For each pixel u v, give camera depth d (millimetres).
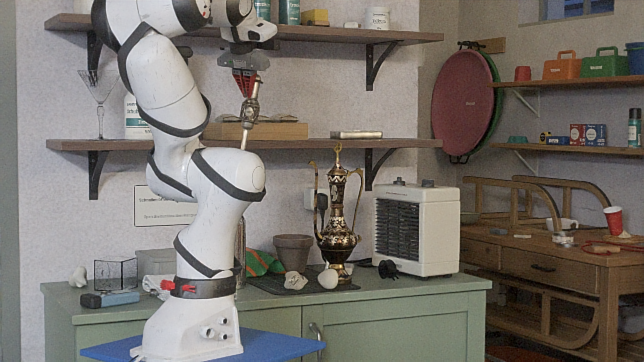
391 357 2394
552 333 4123
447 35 5290
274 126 2465
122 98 2477
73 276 2329
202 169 1736
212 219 1746
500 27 4958
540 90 4672
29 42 2367
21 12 2354
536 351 4749
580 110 4410
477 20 5145
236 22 2049
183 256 1769
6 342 2387
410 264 2500
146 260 2398
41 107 2390
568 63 4216
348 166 2780
